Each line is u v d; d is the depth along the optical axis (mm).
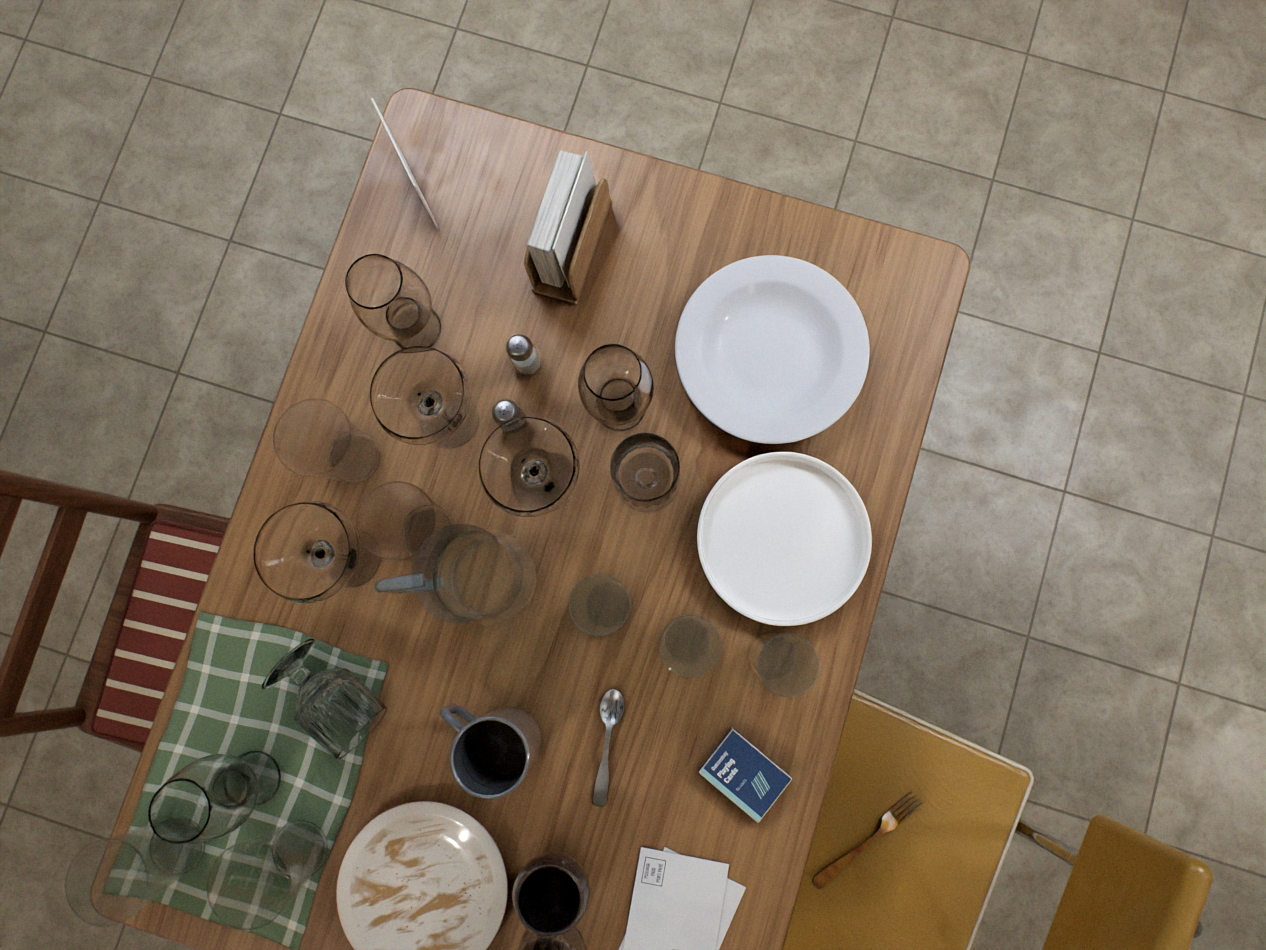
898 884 1329
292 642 1128
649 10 2052
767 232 1198
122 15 2067
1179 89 2007
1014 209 1973
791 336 1167
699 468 1154
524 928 1078
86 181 2011
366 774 1106
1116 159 1986
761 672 1117
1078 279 1948
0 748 1839
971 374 1922
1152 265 1951
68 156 2020
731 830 1091
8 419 1936
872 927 1323
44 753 1836
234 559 1146
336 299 1193
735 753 1085
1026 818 1793
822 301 1153
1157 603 1849
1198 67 2014
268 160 2012
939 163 1990
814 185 1987
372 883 1081
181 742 1113
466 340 1182
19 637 1257
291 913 1083
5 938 1786
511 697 1117
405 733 1112
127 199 2004
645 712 1112
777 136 2004
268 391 1937
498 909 1065
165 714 1119
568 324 1184
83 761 1833
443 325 1186
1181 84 2009
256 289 1970
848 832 1340
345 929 1064
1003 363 1924
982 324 1937
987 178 1984
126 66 2049
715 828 1092
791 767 1100
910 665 1838
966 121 2003
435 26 2053
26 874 1803
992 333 1934
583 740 1108
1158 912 1006
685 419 1163
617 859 1088
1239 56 2017
